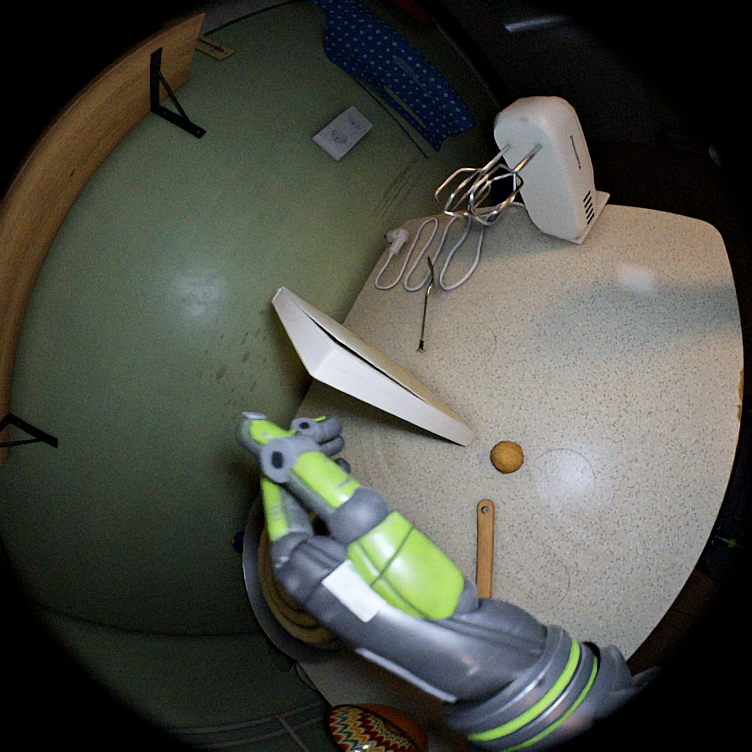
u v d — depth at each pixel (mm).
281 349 494
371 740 103
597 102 569
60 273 187
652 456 133
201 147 270
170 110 193
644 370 160
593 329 212
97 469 291
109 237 233
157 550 389
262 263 422
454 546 231
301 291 486
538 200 232
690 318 124
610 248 211
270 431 94
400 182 543
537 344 255
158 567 390
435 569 63
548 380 234
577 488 176
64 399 235
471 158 673
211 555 486
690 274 124
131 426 335
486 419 268
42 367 195
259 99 281
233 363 441
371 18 202
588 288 226
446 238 426
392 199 545
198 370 401
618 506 141
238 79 232
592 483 167
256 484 531
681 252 132
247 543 413
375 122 441
